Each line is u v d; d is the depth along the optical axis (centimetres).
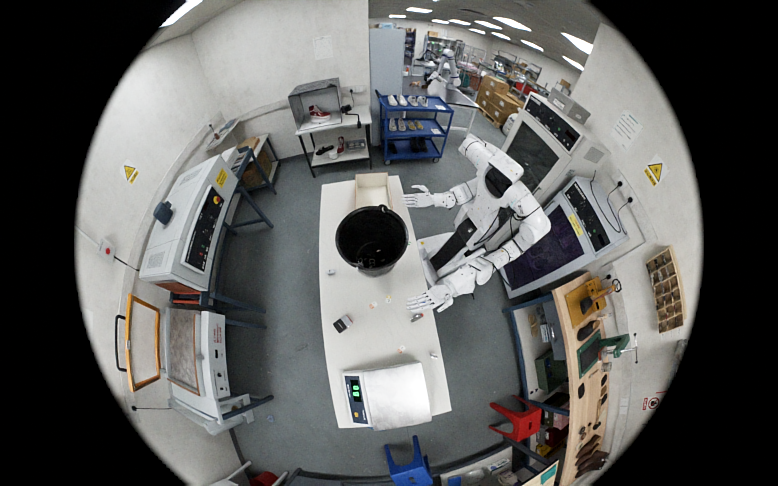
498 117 319.5
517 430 72.9
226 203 114.4
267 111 171.9
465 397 124.7
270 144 214.1
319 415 114.2
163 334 60.5
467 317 160.7
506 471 59.7
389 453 88.8
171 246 62.0
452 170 251.5
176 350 60.7
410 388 62.4
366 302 89.9
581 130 57.6
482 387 128.1
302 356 140.0
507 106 284.4
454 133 305.1
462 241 106.1
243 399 81.8
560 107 66.9
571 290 91.1
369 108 210.6
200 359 60.9
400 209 116.0
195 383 54.2
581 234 76.1
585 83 52.2
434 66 356.1
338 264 98.6
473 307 165.1
